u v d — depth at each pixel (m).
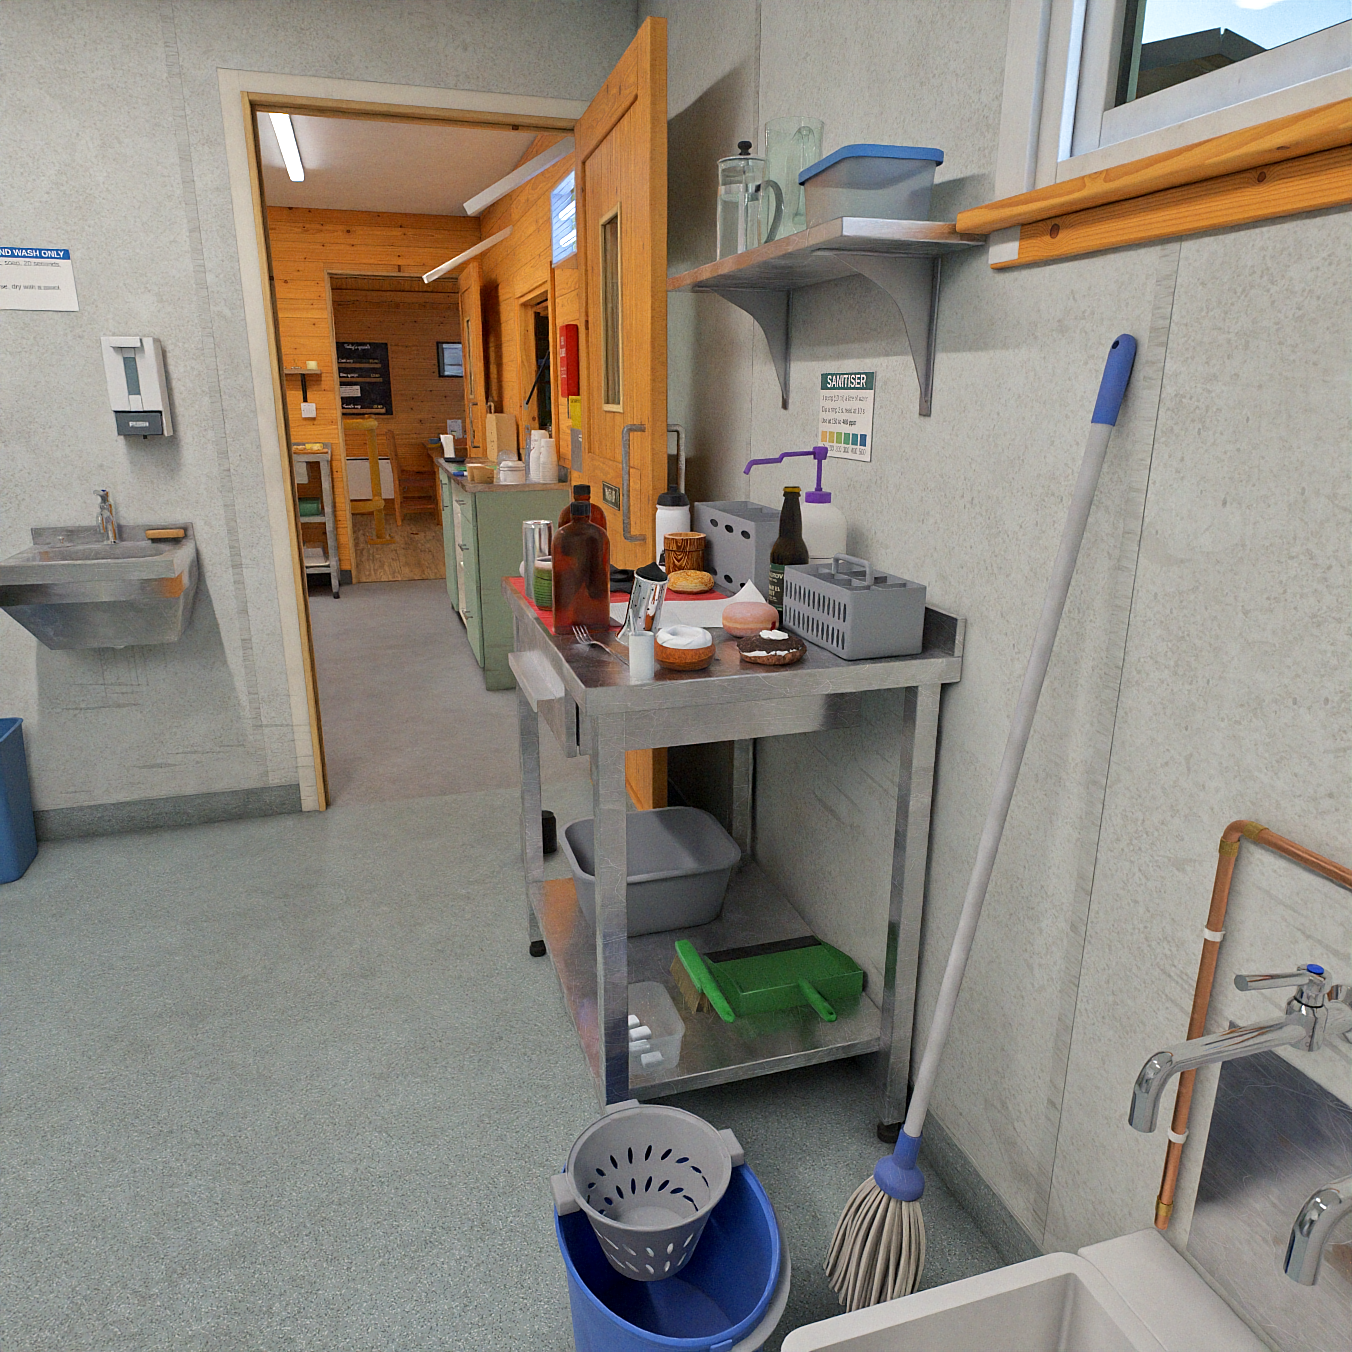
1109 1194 1.263
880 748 1.753
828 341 1.816
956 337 1.428
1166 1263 1.132
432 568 7.335
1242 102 0.947
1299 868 0.956
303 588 2.954
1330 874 0.903
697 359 2.521
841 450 1.795
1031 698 1.189
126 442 2.682
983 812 1.462
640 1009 1.792
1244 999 1.033
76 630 2.535
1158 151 1.048
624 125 2.257
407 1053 1.978
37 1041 2.011
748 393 2.206
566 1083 1.894
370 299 9.533
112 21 2.425
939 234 1.317
